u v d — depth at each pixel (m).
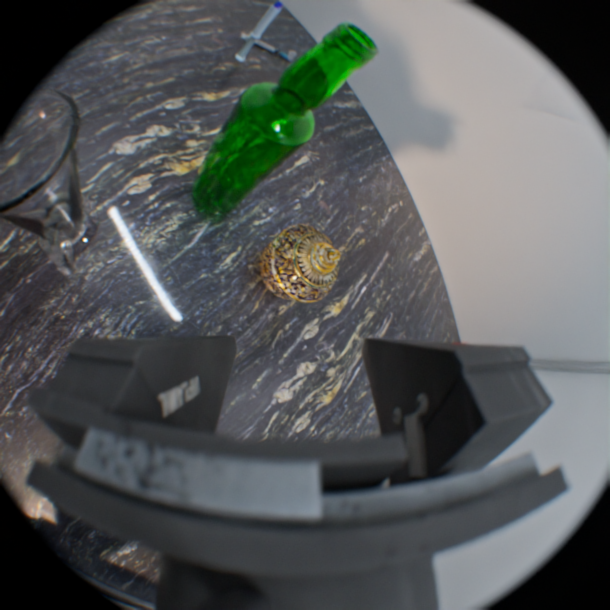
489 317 0.537
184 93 0.228
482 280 0.501
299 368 0.326
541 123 0.222
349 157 0.394
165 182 0.229
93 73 0.148
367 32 0.296
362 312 0.397
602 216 0.218
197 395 0.084
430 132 0.385
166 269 0.234
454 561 0.250
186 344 0.077
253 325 0.291
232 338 0.136
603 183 0.187
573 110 0.160
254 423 0.287
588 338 0.337
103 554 0.146
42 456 0.137
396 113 0.401
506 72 0.204
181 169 0.238
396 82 0.351
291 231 0.246
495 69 0.214
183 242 0.244
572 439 0.281
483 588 0.171
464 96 0.290
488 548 0.234
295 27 0.332
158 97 0.209
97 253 0.191
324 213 0.356
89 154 0.173
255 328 0.292
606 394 0.274
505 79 0.215
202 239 0.256
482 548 0.242
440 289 0.568
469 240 0.472
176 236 0.239
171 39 0.199
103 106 0.170
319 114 0.358
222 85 0.257
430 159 0.424
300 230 0.245
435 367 0.062
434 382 0.062
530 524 0.218
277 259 0.239
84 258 0.183
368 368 0.131
